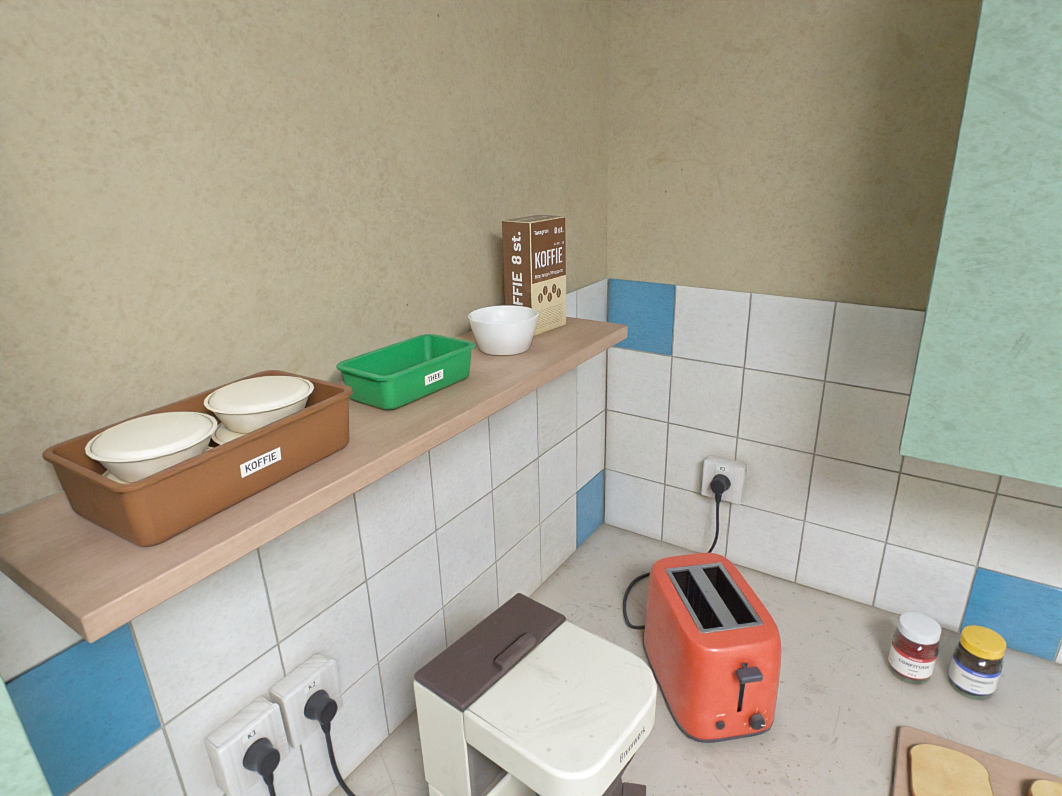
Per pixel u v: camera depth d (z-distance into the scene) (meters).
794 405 1.284
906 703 1.099
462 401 0.771
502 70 1.012
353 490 0.617
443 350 0.864
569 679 0.752
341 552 0.901
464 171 0.982
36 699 0.601
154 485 0.488
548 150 1.157
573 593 1.394
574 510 1.489
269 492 0.580
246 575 0.776
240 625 0.782
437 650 1.136
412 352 0.858
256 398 0.604
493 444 1.166
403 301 0.925
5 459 0.554
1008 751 1.004
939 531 1.209
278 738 0.815
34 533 0.525
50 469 0.585
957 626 1.244
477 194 1.017
